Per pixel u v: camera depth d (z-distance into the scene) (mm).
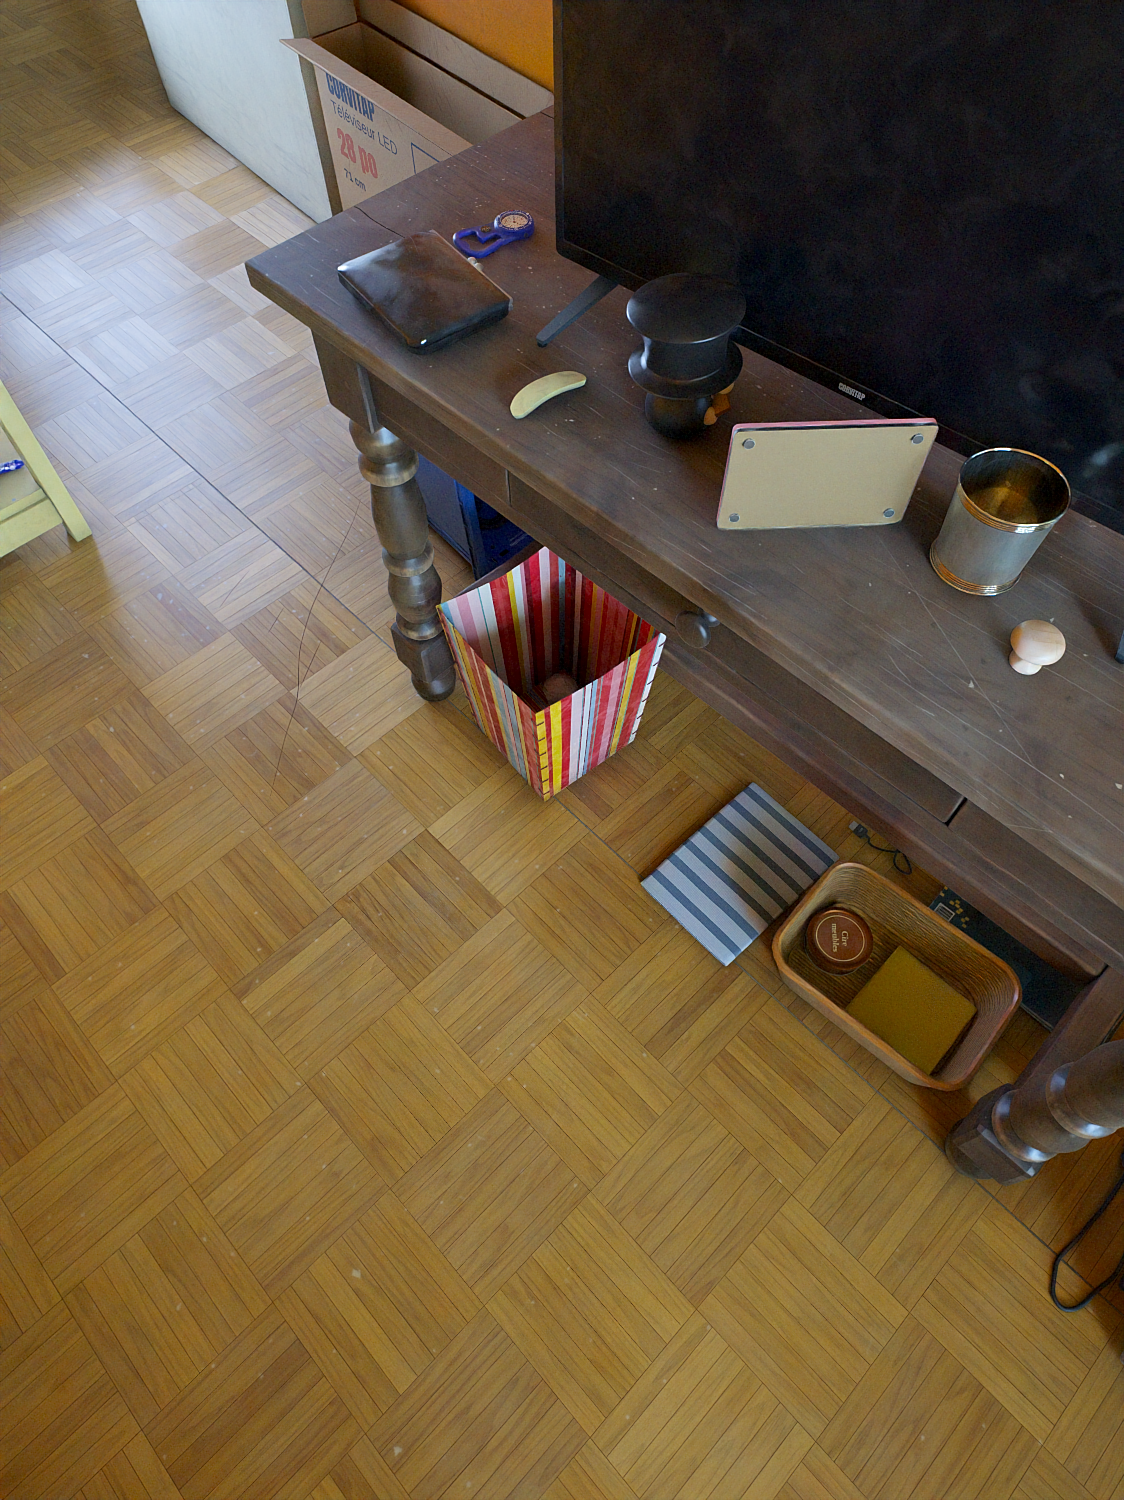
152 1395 1111
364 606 1718
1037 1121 991
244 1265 1179
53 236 2317
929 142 619
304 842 1477
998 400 705
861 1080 1290
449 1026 1330
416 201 1029
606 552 910
